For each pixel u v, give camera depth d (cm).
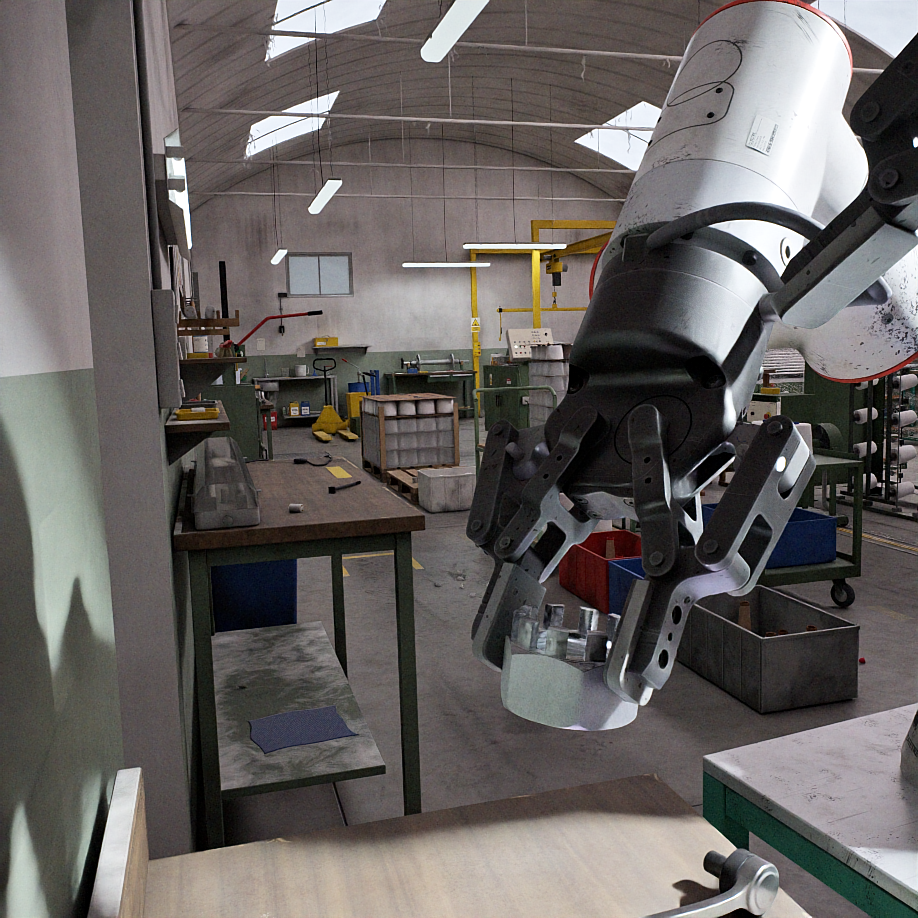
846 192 40.6
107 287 183.3
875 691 331.7
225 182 1481.7
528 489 35.1
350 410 1437.5
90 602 70.7
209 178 1359.4
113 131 180.5
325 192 813.0
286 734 250.3
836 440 614.3
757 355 34.9
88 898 60.8
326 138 1497.6
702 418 32.7
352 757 235.1
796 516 461.9
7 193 49.0
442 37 417.4
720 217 32.9
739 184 35.7
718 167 36.1
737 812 88.8
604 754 287.4
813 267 24.3
